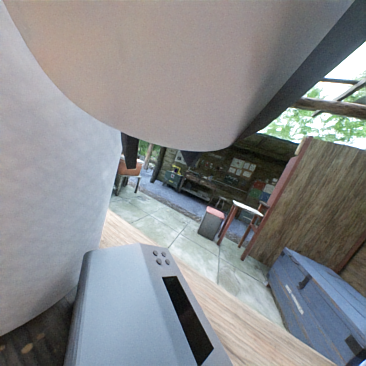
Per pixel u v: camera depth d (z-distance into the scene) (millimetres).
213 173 3898
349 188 1121
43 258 68
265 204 1529
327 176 1183
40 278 71
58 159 57
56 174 58
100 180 84
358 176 1091
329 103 1338
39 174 53
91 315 56
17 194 50
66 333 76
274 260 1415
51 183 58
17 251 57
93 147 69
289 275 1055
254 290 1154
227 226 1652
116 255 92
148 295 73
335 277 978
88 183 75
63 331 77
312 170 1229
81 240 88
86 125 61
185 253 1324
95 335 51
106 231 175
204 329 76
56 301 87
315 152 1210
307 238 1276
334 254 1191
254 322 123
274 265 1294
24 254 60
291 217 1326
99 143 72
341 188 1145
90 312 57
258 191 3121
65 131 55
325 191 1196
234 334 107
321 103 1369
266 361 96
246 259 1626
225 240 1943
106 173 88
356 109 1257
